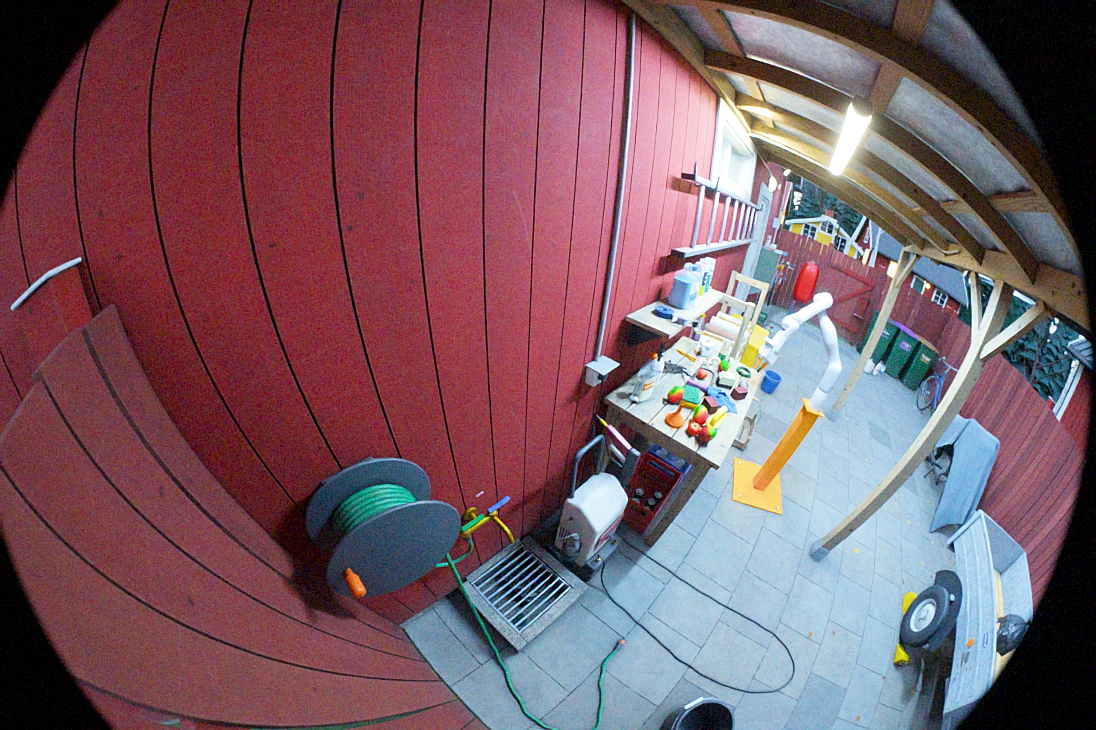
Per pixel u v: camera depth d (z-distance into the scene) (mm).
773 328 4498
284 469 492
